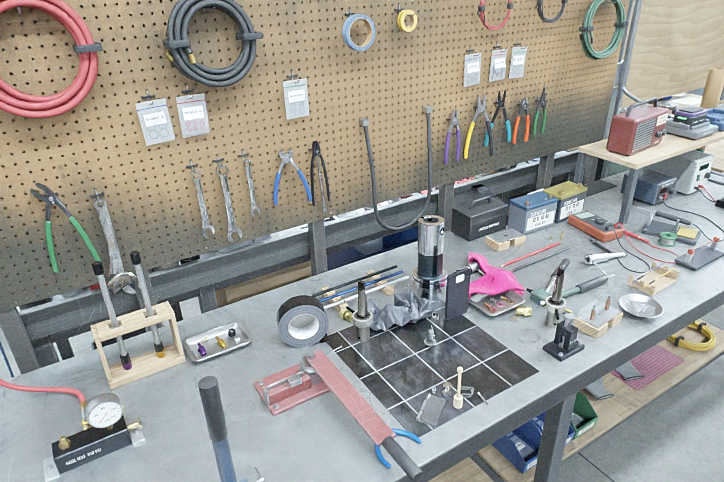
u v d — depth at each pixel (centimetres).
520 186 240.9
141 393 126.7
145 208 148.5
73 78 127.3
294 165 163.8
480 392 123.7
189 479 105.3
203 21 137.7
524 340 140.1
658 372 223.9
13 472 107.9
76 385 129.7
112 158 138.9
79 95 123.0
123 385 129.2
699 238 186.1
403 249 184.8
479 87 196.6
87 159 135.8
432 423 115.3
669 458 213.6
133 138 139.7
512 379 127.2
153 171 145.7
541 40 204.1
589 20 205.9
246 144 157.0
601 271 167.6
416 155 193.2
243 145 156.6
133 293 152.1
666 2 279.0
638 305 150.1
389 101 177.9
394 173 191.0
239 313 154.1
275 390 120.7
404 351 137.2
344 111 170.2
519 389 124.5
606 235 183.5
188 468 107.6
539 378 127.5
